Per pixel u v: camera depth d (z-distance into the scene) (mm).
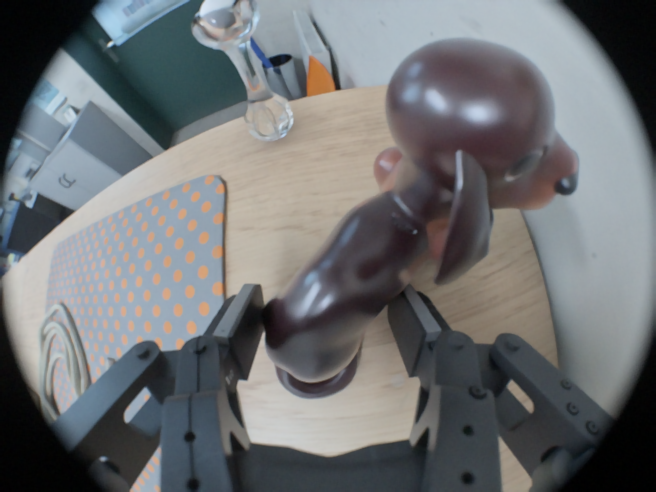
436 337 61
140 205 149
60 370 113
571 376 78
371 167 135
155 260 131
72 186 991
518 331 96
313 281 67
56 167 770
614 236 54
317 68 506
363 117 148
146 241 137
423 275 113
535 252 107
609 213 55
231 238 132
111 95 862
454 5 96
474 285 108
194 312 117
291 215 131
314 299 65
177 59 1034
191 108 1503
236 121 164
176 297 122
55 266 155
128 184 166
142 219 144
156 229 139
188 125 1660
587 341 70
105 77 768
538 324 94
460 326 103
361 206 77
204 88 1370
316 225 127
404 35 190
